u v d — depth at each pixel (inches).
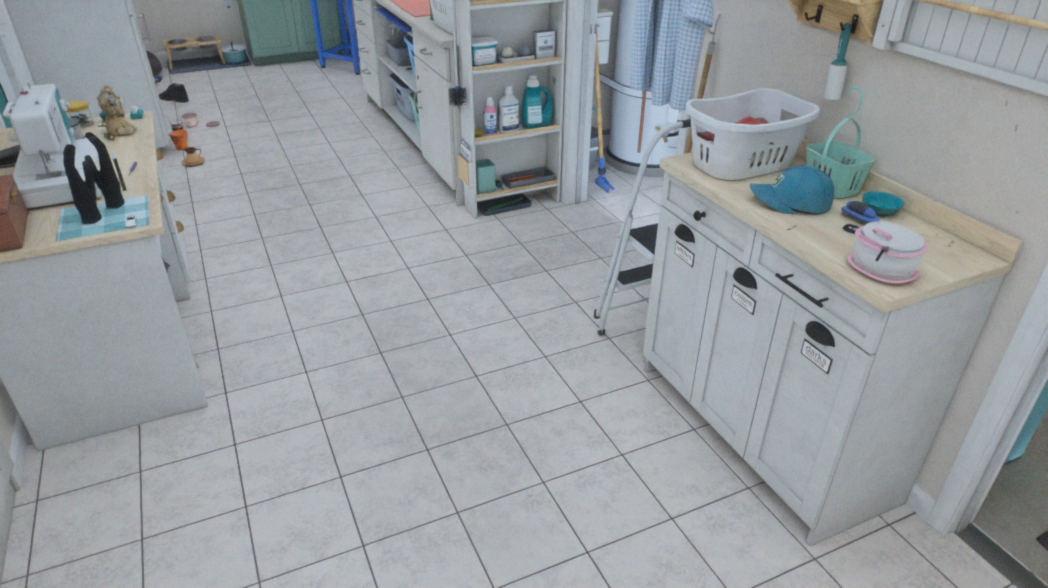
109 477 94.14
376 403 106.37
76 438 99.28
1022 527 88.27
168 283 93.73
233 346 117.67
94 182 89.21
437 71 149.35
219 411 104.75
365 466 95.98
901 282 67.25
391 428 102.02
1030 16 65.10
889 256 66.36
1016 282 72.21
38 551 84.57
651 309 105.25
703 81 106.68
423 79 159.58
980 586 81.42
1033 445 99.95
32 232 87.82
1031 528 88.15
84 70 165.44
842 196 83.02
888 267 66.72
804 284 75.92
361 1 194.98
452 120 149.96
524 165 161.01
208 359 114.80
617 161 177.15
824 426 78.09
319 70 247.59
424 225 153.24
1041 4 64.05
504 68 141.07
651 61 98.50
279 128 200.90
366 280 134.81
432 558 84.09
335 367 113.32
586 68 145.97
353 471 95.24
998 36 68.04
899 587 81.24
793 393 81.47
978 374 78.38
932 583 81.70
